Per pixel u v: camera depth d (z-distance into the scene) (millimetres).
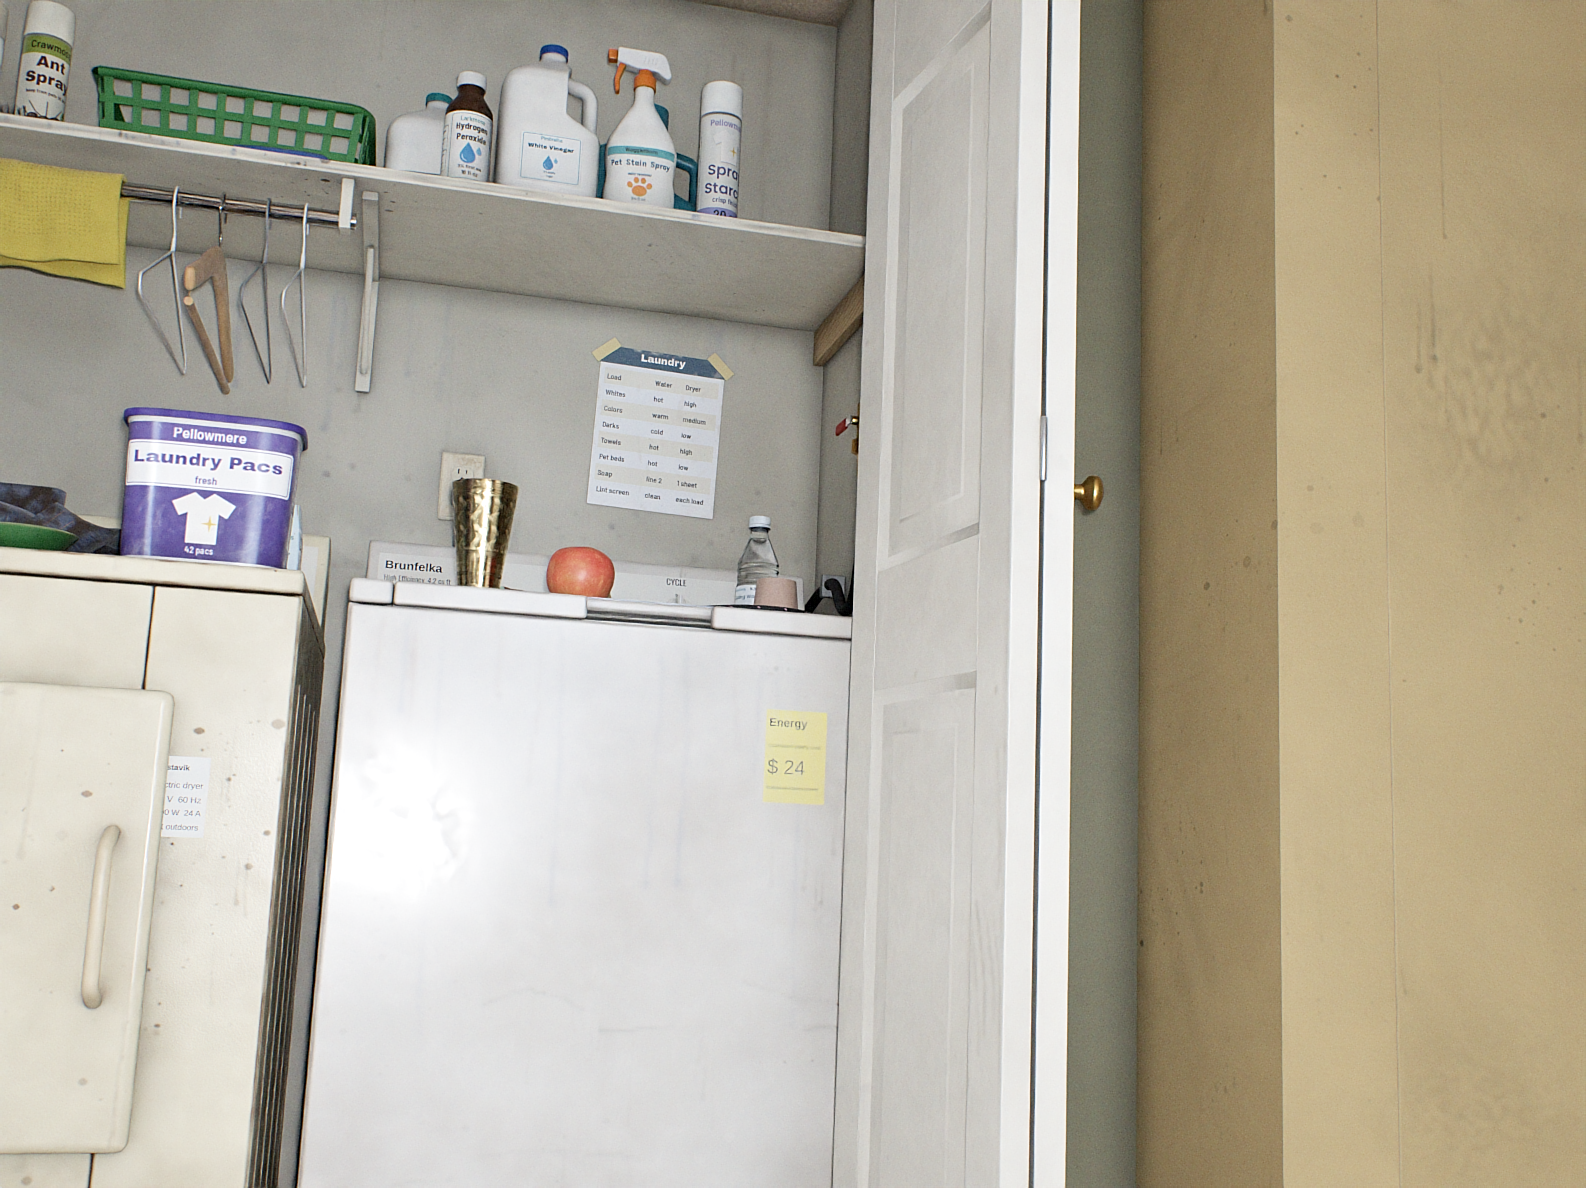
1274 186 1578
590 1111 1755
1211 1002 1570
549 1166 1736
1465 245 1626
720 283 2572
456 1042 1730
